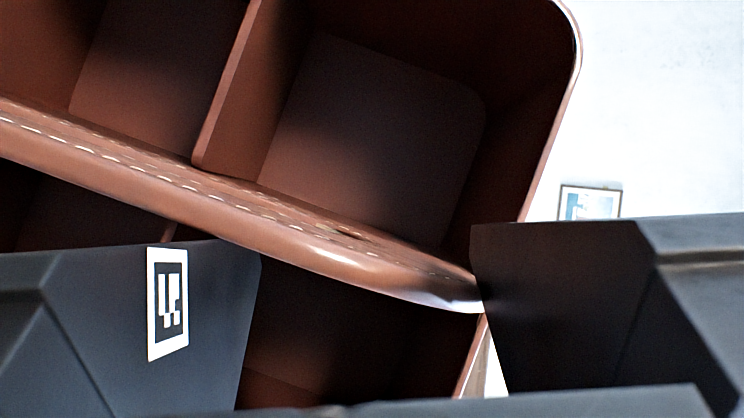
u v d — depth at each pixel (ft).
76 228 1.025
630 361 0.188
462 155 1.033
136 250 0.232
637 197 9.743
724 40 9.329
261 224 0.349
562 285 0.249
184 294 0.284
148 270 0.241
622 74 9.753
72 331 0.180
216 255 0.349
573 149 9.997
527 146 0.664
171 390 0.262
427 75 1.033
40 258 0.175
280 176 1.029
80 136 0.562
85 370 0.188
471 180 0.969
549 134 0.591
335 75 1.031
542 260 0.276
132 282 0.226
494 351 10.456
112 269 0.210
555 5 0.593
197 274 0.310
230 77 0.674
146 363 0.235
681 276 0.164
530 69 0.745
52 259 0.174
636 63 9.690
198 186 0.396
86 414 0.188
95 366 0.193
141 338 0.232
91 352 0.191
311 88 1.031
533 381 0.305
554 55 0.652
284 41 0.854
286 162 1.029
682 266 0.168
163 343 0.253
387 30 0.891
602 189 9.836
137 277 0.231
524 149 0.673
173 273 0.270
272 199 0.597
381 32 0.912
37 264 0.172
